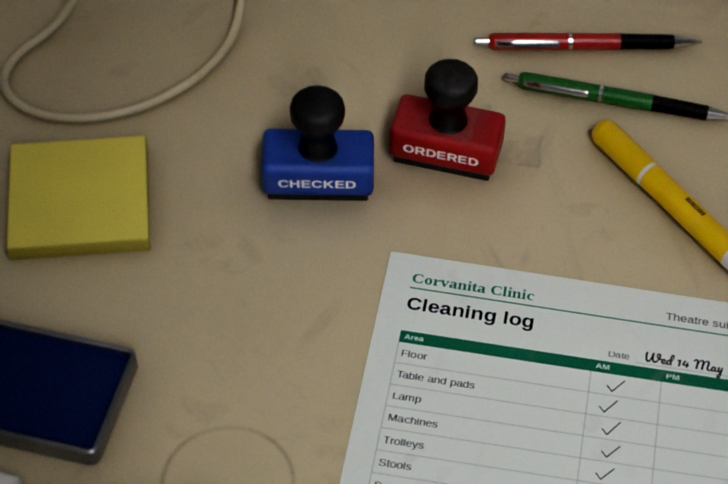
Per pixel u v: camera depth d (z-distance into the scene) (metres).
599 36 1.027
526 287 0.920
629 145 0.965
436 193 0.955
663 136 0.995
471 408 0.871
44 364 0.850
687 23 1.054
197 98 0.983
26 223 0.905
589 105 1.005
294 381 0.872
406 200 0.950
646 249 0.943
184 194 0.939
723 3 1.068
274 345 0.884
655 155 0.986
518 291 0.918
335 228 0.934
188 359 0.874
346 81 1.000
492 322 0.904
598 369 0.892
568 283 0.924
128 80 0.987
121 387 0.845
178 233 0.923
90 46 1.001
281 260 0.918
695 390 0.889
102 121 0.964
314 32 1.022
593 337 0.904
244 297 0.901
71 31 1.007
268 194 0.938
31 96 0.973
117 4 1.023
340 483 0.838
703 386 0.891
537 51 1.029
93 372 0.850
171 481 0.831
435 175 0.963
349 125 0.980
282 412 0.860
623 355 0.899
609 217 0.955
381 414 0.864
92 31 1.008
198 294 0.900
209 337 0.884
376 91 0.998
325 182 0.927
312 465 0.843
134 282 0.901
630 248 0.943
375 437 0.856
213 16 1.024
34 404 0.836
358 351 0.886
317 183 0.928
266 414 0.859
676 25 1.053
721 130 1.002
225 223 0.929
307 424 0.857
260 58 1.006
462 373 0.883
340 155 0.926
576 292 0.921
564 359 0.894
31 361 0.851
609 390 0.885
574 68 1.023
